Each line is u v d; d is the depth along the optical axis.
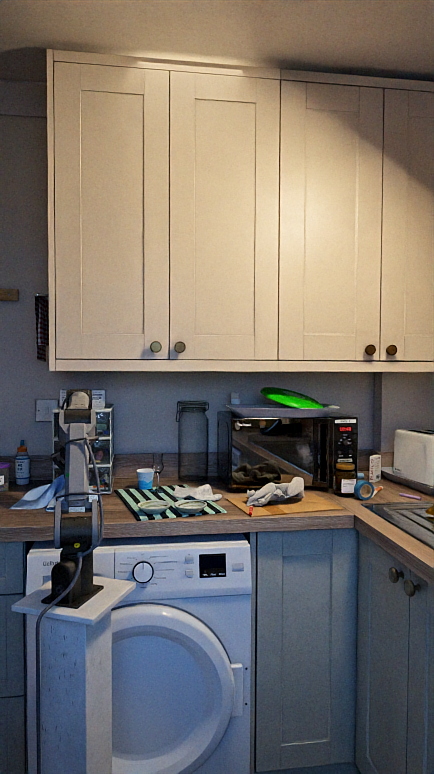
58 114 1.663
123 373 2.059
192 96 1.718
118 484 1.938
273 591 1.552
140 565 1.413
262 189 1.762
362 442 2.207
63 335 1.691
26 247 1.991
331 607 1.581
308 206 1.790
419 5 1.484
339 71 1.817
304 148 1.776
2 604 1.446
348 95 1.790
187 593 1.444
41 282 2.003
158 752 1.439
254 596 1.547
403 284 1.844
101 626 1.062
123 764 1.418
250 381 2.130
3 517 1.512
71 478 1.103
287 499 1.713
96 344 1.706
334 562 1.575
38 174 1.987
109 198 1.698
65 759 1.030
